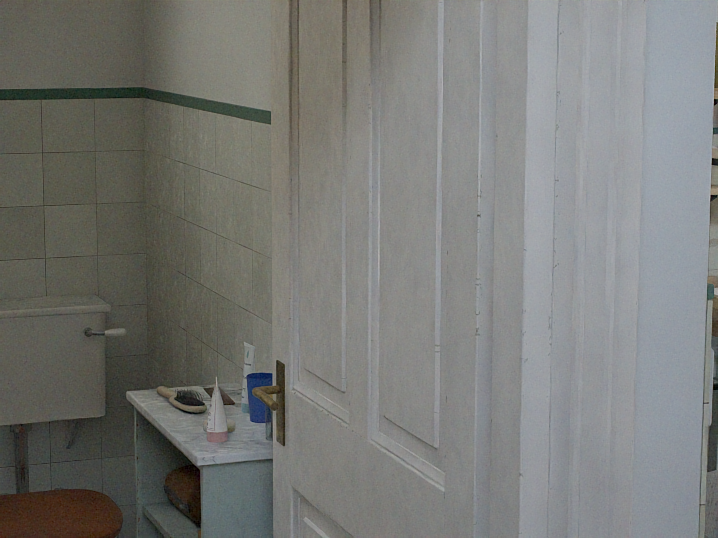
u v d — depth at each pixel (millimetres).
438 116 2536
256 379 3662
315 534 3173
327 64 2976
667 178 2335
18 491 4751
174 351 4649
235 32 3980
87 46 4764
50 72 4738
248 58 3895
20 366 4620
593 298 2305
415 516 2684
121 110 4817
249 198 3918
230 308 4113
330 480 3058
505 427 2356
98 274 4863
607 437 2337
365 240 2828
